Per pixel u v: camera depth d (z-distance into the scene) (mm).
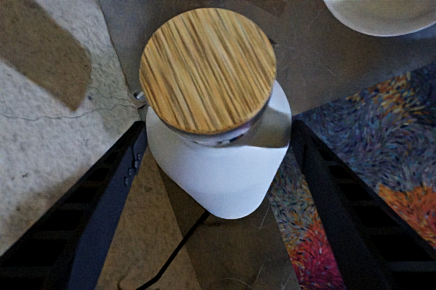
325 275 428
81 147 485
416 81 336
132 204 518
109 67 558
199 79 124
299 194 428
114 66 566
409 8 318
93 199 110
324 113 393
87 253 98
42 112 459
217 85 123
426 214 352
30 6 489
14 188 409
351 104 374
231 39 128
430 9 301
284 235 451
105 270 460
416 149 347
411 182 354
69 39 519
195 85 124
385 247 96
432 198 346
